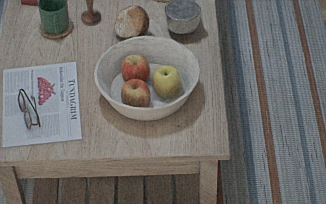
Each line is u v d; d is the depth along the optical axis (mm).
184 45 2305
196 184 2381
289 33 3015
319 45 2967
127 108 2054
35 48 2315
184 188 2372
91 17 2370
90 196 2361
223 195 2519
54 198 2359
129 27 2286
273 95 2802
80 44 2320
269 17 3079
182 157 2039
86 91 2193
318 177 2555
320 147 2638
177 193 2361
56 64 2262
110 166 2130
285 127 2701
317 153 2621
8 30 2372
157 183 2388
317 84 2832
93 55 2288
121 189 2376
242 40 2995
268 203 2493
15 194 2187
